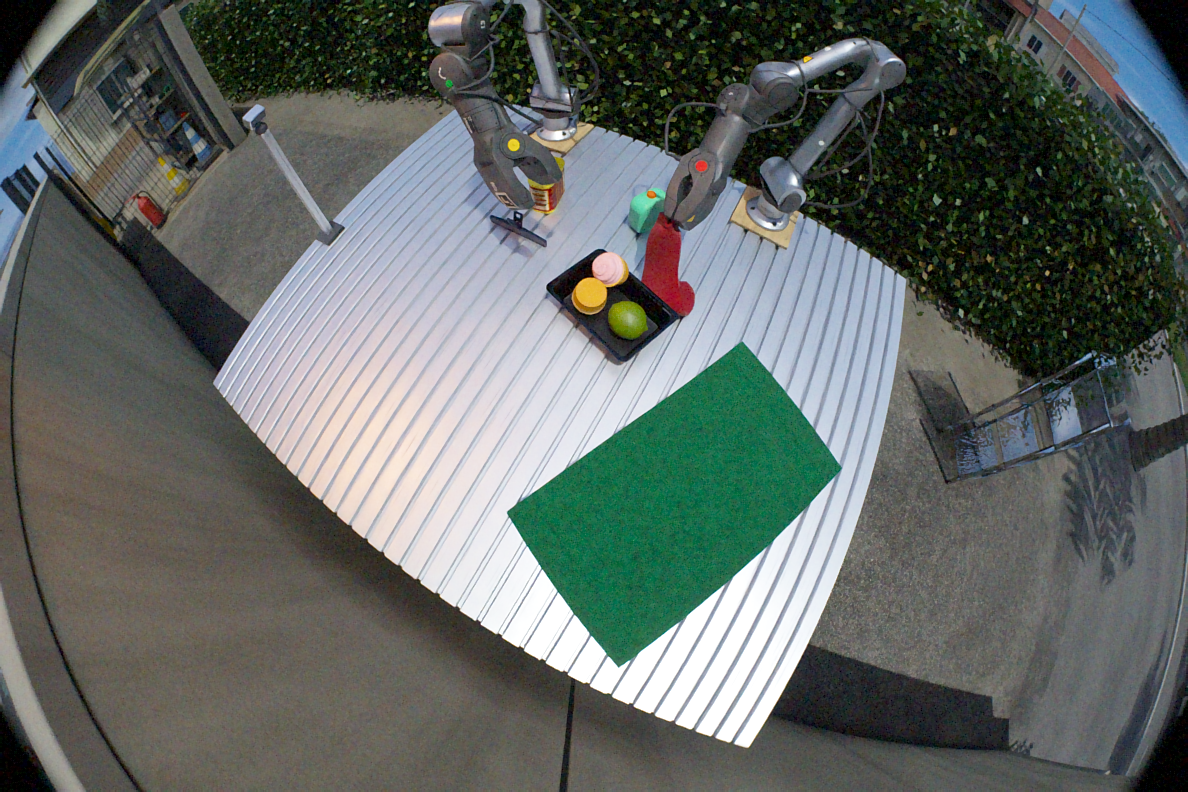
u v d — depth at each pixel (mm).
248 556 513
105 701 80
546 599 589
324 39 2049
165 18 823
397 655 568
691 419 683
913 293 1918
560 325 741
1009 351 1831
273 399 685
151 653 176
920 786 576
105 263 1105
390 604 763
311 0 1596
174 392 852
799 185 698
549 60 671
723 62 1485
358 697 388
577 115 910
